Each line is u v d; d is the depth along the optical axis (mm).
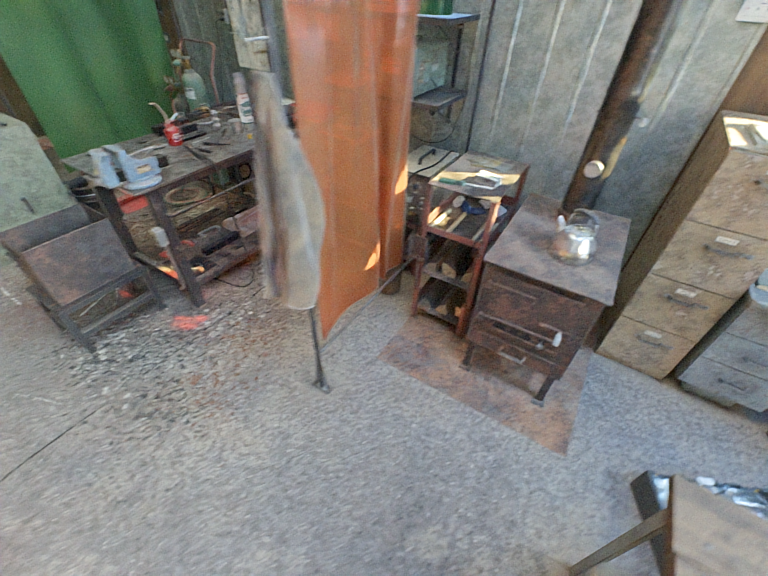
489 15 2130
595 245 1592
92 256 2026
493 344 1915
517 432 1909
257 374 2128
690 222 1647
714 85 1843
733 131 1588
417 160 2484
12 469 1695
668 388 2144
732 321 1744
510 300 1692
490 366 2220
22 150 2616
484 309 1819
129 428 1860
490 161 2092
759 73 1741
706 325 1857
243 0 2988
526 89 2292
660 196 2226
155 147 2290
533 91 2277
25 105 4543
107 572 1422
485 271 1682
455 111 2602
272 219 1240
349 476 1718
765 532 855
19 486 1642
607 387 2136
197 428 1871
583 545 1539
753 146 1450
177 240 2171
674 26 1314
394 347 2308
